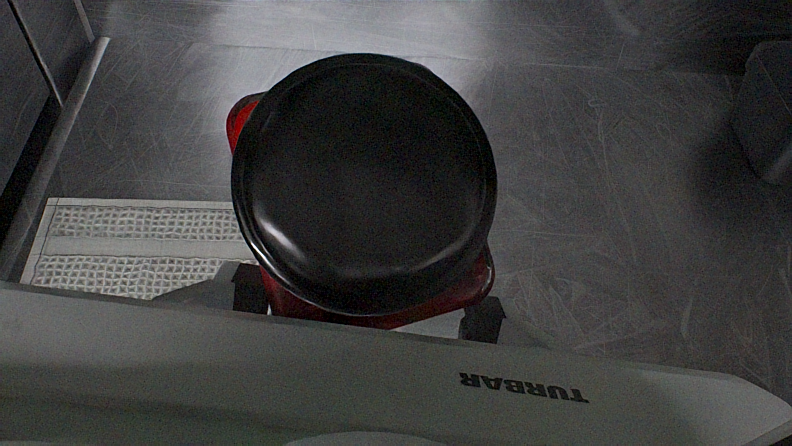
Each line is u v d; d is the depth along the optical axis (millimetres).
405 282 156
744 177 678
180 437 111
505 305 199
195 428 114
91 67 699
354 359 138
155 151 638
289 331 144
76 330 131
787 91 715
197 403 117
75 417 112
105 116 660
